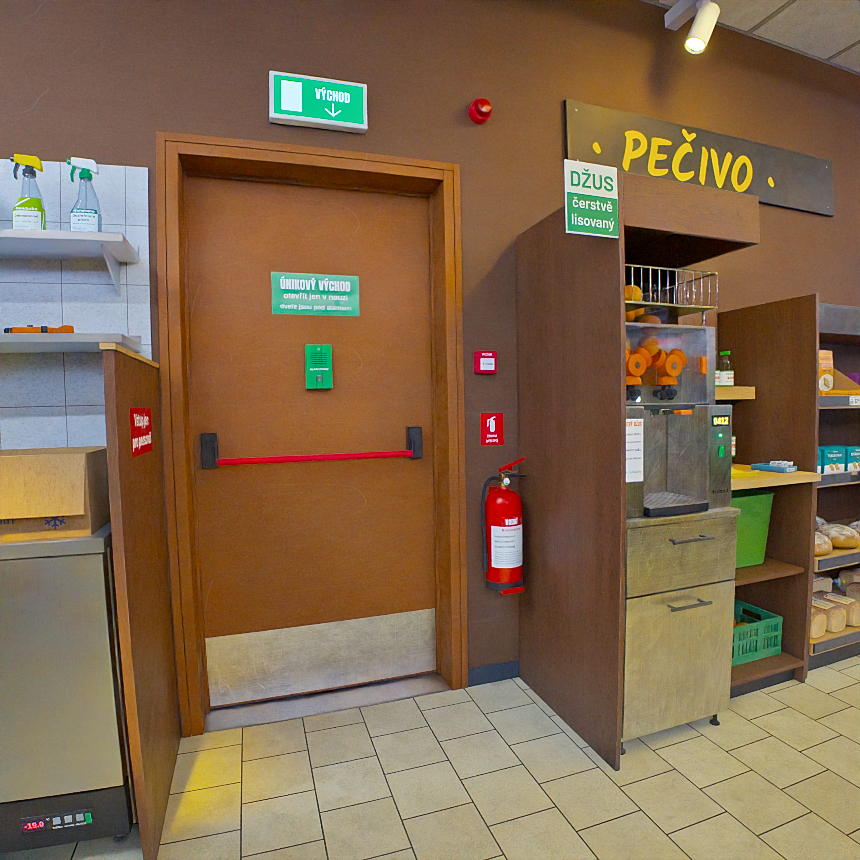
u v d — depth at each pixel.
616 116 2.272
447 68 2.048
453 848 1.355
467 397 2.134
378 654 2.226
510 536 2.032
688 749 1.725
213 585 2.012
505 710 2.012
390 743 1.821
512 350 2.187
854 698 1.953
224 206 1.963
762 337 2.284
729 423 1.813
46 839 1.217
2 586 1.165
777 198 2.590
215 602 2.016
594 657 1.737
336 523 2.149
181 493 1.816
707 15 2.099
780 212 2.630
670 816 1.432
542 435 2.017
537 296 2.013
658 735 1.813
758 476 2.002
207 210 1.945
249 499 2.040
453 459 2.121
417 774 1.656
